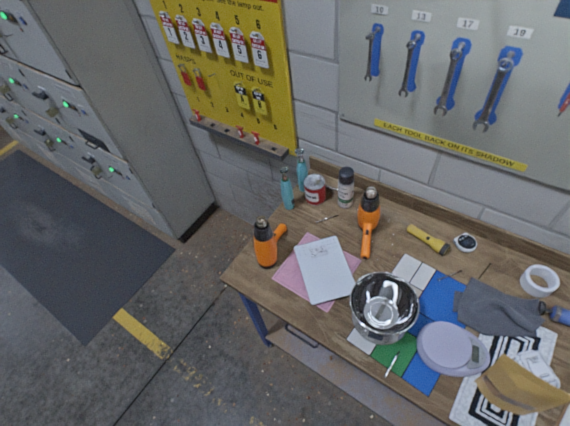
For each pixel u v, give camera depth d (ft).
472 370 3.642
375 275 4.027
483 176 4.012
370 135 4.557
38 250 9.324
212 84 5.622
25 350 7.718
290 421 6.263
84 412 6.802
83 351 7.532
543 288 3.963
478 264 4.398
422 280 4.366
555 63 2.829
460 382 3.668
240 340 7.232
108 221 9.602
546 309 3.880
